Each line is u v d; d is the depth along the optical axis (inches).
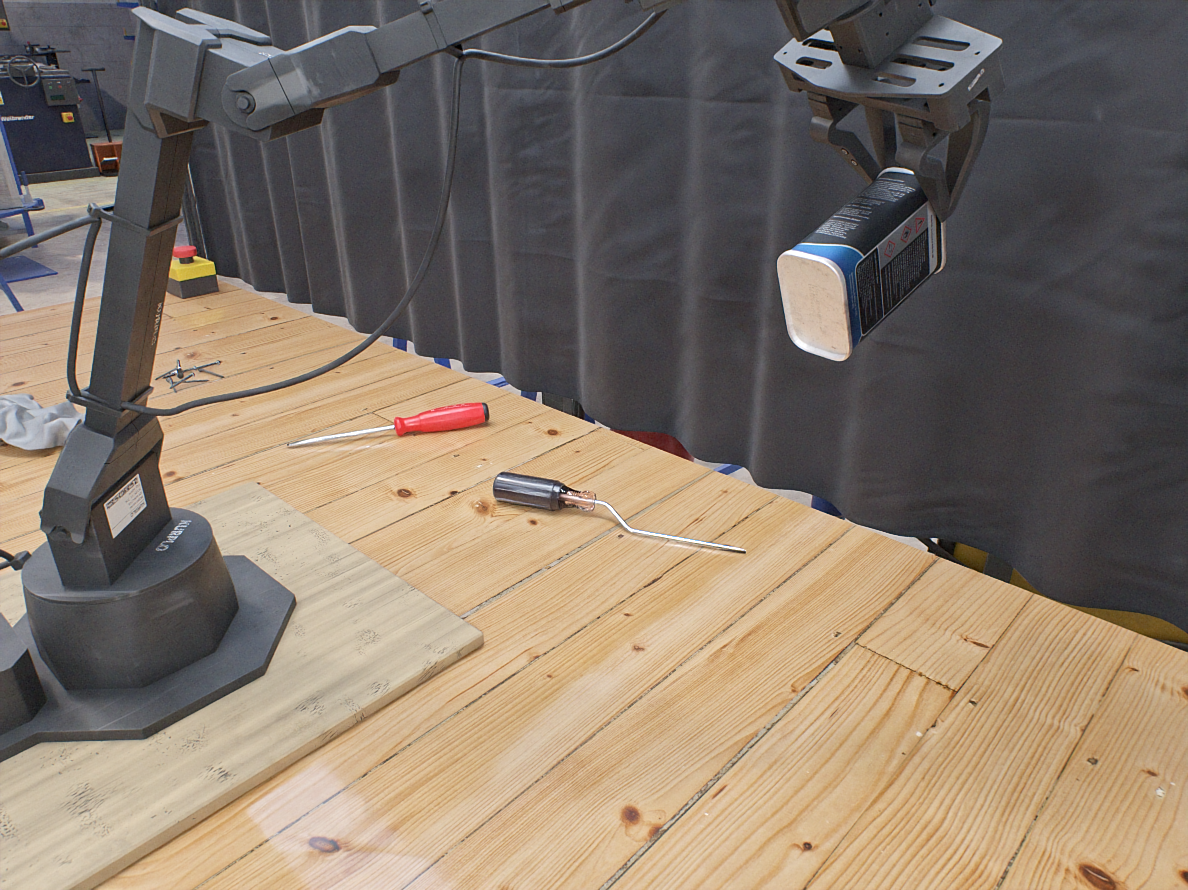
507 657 25.58
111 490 22.64
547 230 40.27
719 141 31.55
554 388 43.72
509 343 43.90
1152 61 22.25
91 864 18.76
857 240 19.88
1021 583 42.99
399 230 48.31
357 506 33.68
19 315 56.27
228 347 50.48
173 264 59.68
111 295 20.09
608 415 39.93
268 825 20.23
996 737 22.64
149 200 19.09
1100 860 19.30
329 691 23.62
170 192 19.86
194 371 46.97
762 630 26.68
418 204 45.13
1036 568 28.44
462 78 40.21
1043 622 26.98
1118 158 23.59
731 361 34.82
